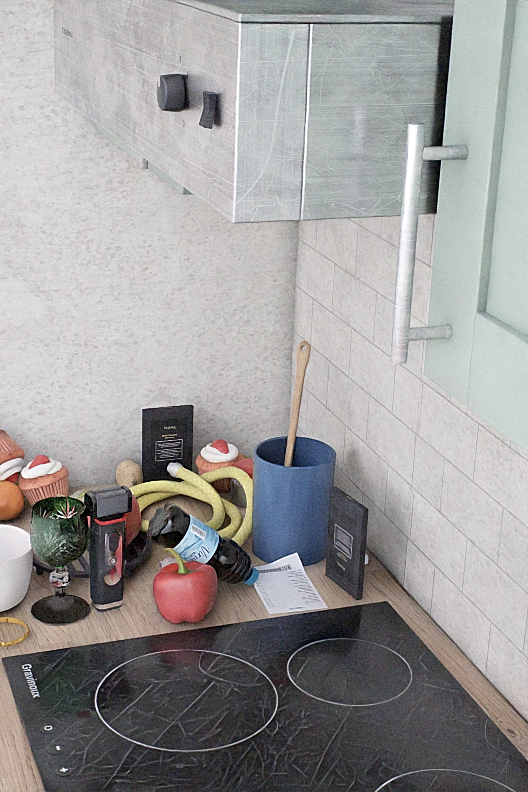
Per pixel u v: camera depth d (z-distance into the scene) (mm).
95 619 1762
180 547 1787
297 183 953
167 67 1065
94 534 1744
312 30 919
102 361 2096
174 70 1048
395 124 963
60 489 2032
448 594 1746
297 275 2151
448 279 978
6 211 1967
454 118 949
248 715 1563
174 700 1585
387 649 1710
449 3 1042
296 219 963
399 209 987
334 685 1628
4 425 2078
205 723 1545
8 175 1951
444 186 972
